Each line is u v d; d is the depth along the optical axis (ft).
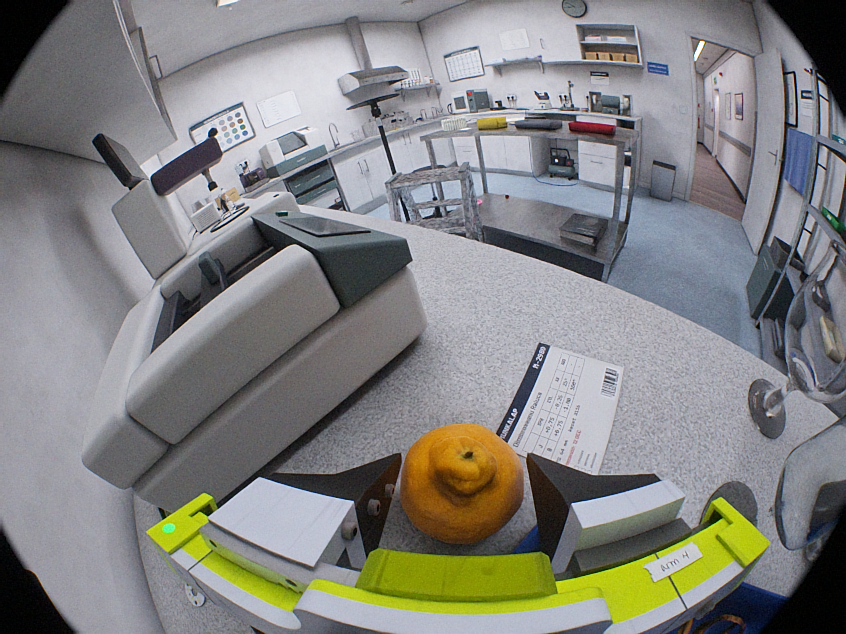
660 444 0.417
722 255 4.212
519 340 0.765
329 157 8.493
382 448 0.622
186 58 3.934
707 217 5.551
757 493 0.169
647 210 6.528
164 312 0.705
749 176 4.701
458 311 0.918
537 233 5.495
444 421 0.642
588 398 0.569
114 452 0.273
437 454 0.348
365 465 0.341
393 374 0.789
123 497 0.485
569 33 5.051
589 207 7.281
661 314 0.665
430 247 1.285
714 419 0.378
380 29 8.237
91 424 0.274
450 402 0.677
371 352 0.699
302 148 7.868
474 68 9.530
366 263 0.584
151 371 0.347
